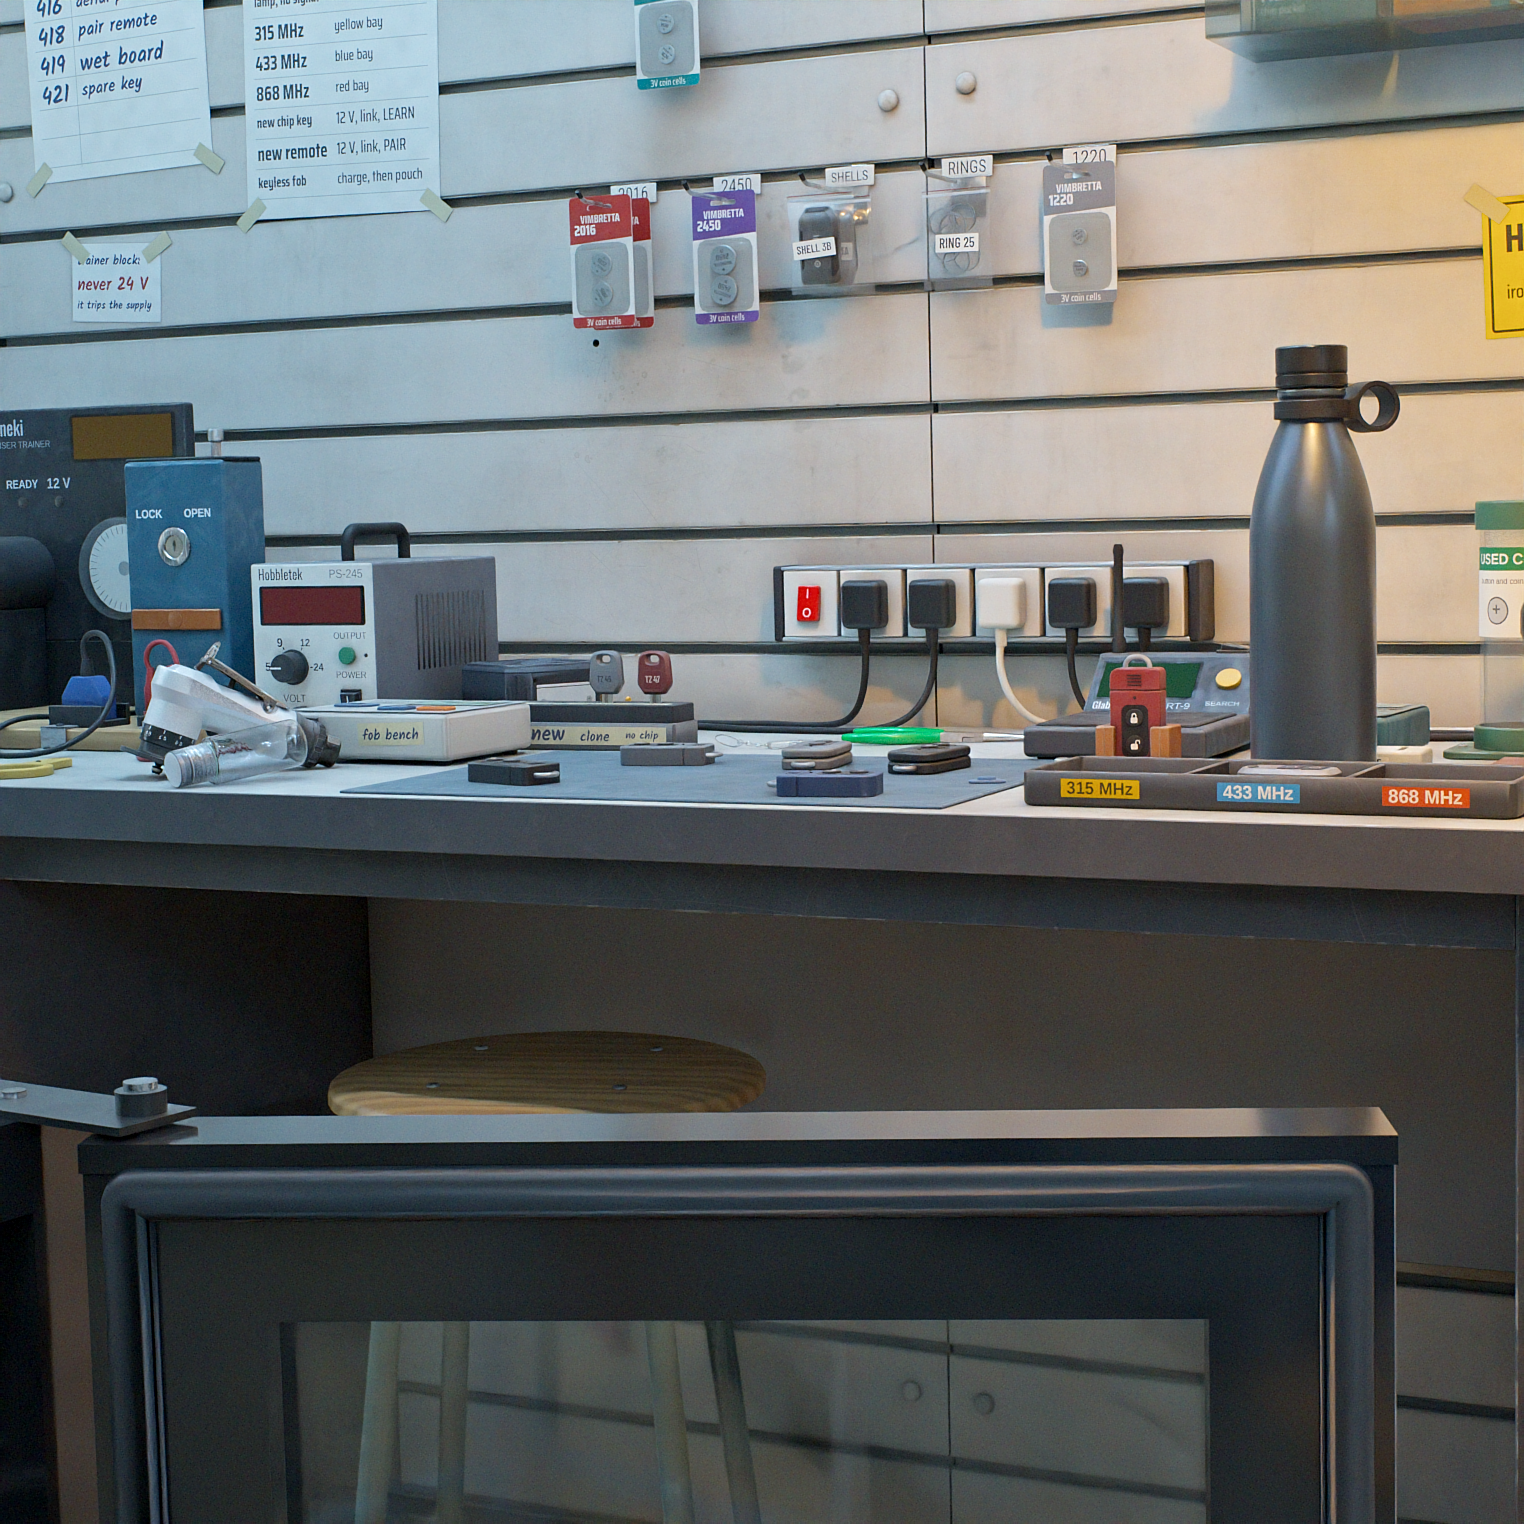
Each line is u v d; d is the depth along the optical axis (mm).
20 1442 994
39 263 2677
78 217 2652
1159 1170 910
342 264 2526
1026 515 2262
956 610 2247
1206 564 2175
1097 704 2089
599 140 2400
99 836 1951
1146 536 2219
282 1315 942
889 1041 2278
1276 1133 916
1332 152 2126
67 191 2654
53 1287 988
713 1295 931
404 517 2523
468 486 2490
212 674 2344
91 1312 947
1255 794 1629
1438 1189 2090
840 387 2323
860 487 2324
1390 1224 913
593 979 2395
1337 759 1737
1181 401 2207
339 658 2244
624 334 2407
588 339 2423
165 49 2588
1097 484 2233
